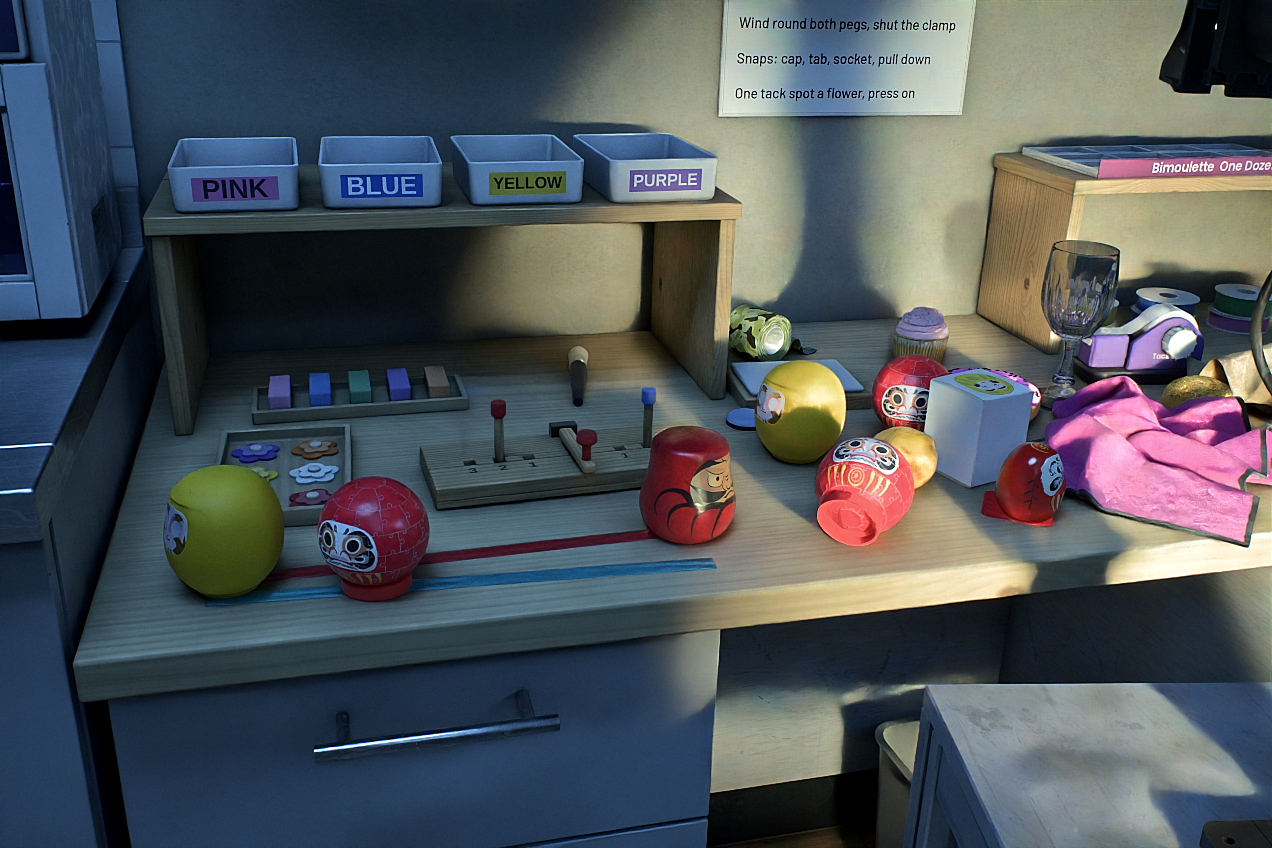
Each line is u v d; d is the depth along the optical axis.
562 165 1.091
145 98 1.198
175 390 1.075
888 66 1.373
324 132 1.252
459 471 0.988
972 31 1.389
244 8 1.190
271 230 1.040
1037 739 0.719
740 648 1.600
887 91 1.384
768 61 1.336
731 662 1.605
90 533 0.874
